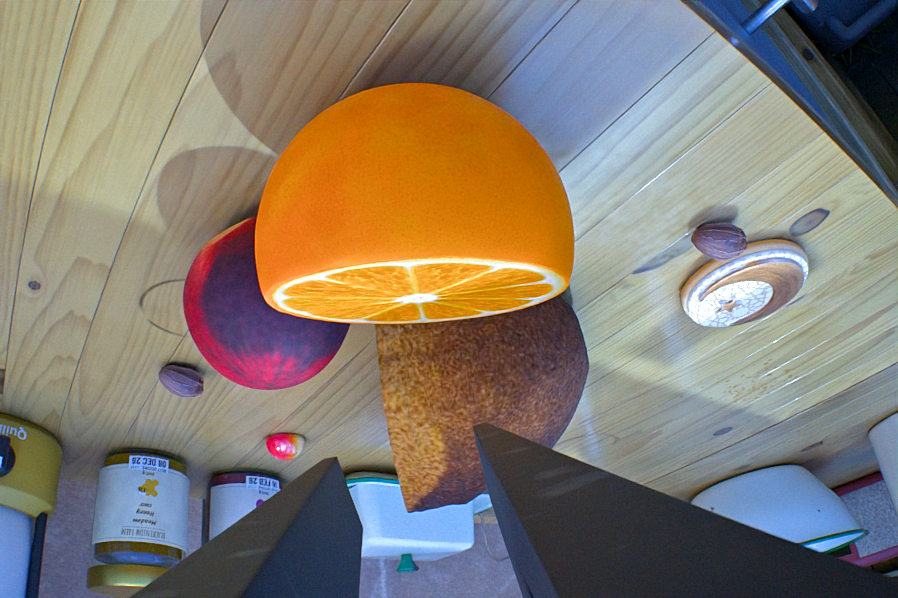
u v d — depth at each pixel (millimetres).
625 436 544
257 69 200
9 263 262
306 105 216
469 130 165
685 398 488
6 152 210
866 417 627
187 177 236
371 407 429
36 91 191
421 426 285
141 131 214
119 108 204
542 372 290
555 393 302
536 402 297
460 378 282
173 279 288
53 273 272
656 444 577
